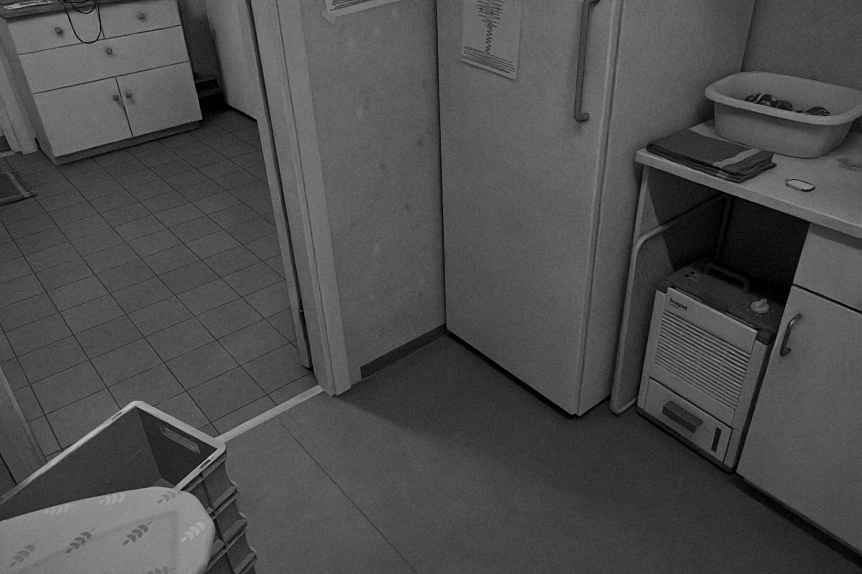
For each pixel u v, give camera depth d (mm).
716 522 1816
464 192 2095
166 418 1533
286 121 1765
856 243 1372
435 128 2093
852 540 1638
